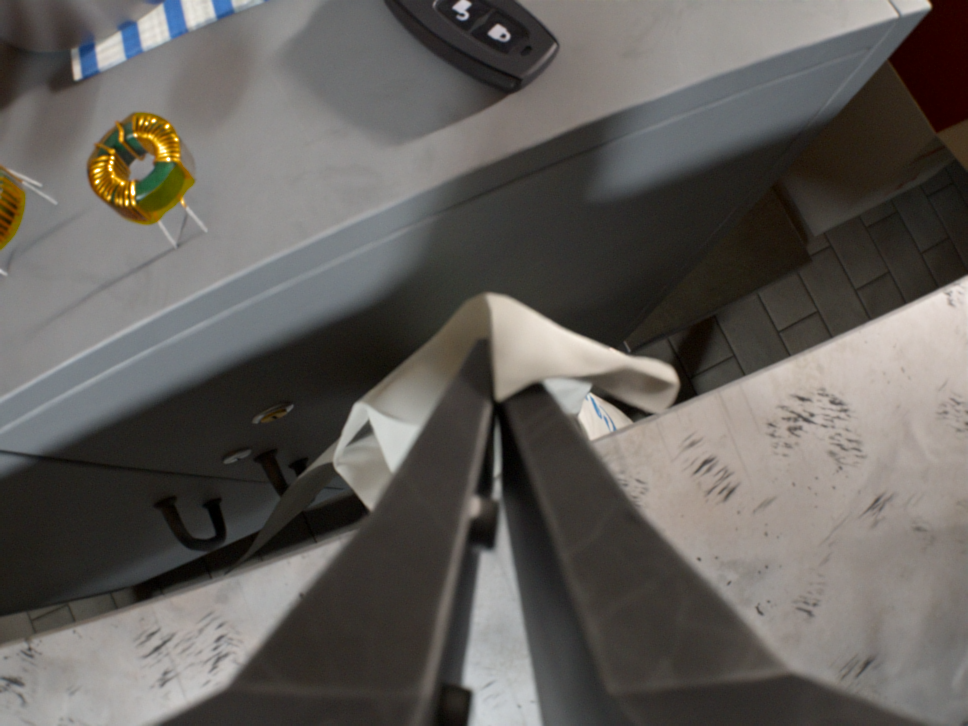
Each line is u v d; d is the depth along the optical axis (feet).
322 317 0.988
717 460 0.731
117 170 0.640
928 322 0.765
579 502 0.232
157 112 0.771
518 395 0.286
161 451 1.249
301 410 1.476
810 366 0.752
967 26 3.307
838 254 4.237
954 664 0.686
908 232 4.284
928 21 3.574
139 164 0.758
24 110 0.773
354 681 0.172
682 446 0.733
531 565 0.260
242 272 0.736
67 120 0.770
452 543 0.216
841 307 4.165
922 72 3.849
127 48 0.781
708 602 0.194
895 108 3.025
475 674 0.686
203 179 0.754
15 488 1.014
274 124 0.768
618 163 0.941
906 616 0.698
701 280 3.902
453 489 0.237
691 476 0.727
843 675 0.686
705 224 1.569
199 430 1.240
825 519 0.720
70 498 1.244
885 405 0.745
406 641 0.184
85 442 0.986
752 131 1.059
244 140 0.764
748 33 0.805
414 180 0.756
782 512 0.721
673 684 0.170
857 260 4.229
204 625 0.688
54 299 0.726
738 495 0.724
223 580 0.698
